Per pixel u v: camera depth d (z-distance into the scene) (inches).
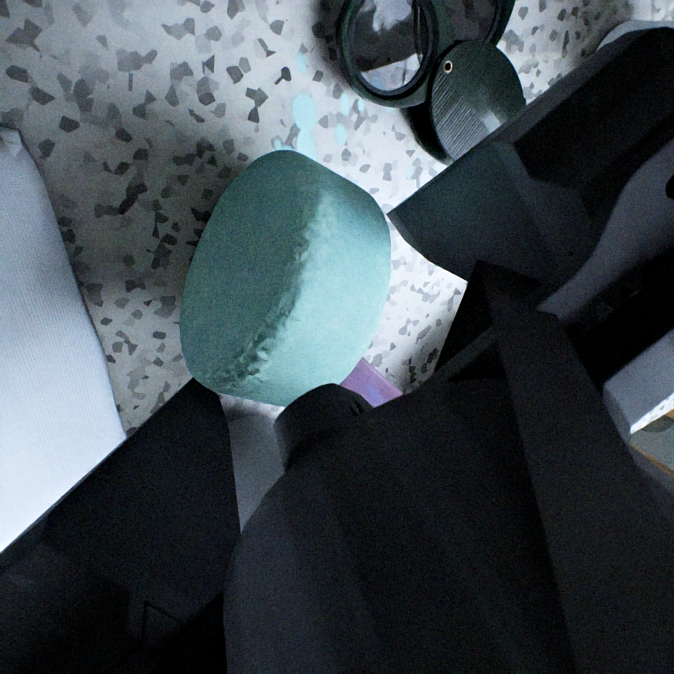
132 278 6.81
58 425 6.74
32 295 5.93
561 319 2.85
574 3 8.19
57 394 6.57
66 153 5.91
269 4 6.23
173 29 5.89
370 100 6.81
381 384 7.34
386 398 7.05
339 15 6.33
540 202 3.18
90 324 6.61
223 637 3.25
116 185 6.28
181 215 6.77
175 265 7.00
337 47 6.45
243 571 2.23
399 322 9.23
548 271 3.82
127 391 7.42
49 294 6.06
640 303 3.08
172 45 5.95
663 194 2.70
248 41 6.29
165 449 4.76
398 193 8.13
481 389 2.31
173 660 3.31
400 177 8.03
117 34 5.68
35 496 6.94
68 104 5.73
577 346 3.09
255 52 6.38
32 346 6.16
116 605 3.47
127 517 3.89
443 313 9.63
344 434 2.25
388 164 7.85
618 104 3.03
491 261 4.48
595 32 8.60
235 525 4.97
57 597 3.34
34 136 5.71
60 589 3.32
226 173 6.81
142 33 5.78
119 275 6.72
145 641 3.30
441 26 6.83
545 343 2.40
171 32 5.90
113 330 6.97
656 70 3.01
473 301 3.45
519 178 3.20
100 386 6.84
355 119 7.32
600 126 2.99
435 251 5.39
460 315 3.49
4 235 5.59
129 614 3.34
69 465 7.02
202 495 4.82
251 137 6.77
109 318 6.89
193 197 6.74
